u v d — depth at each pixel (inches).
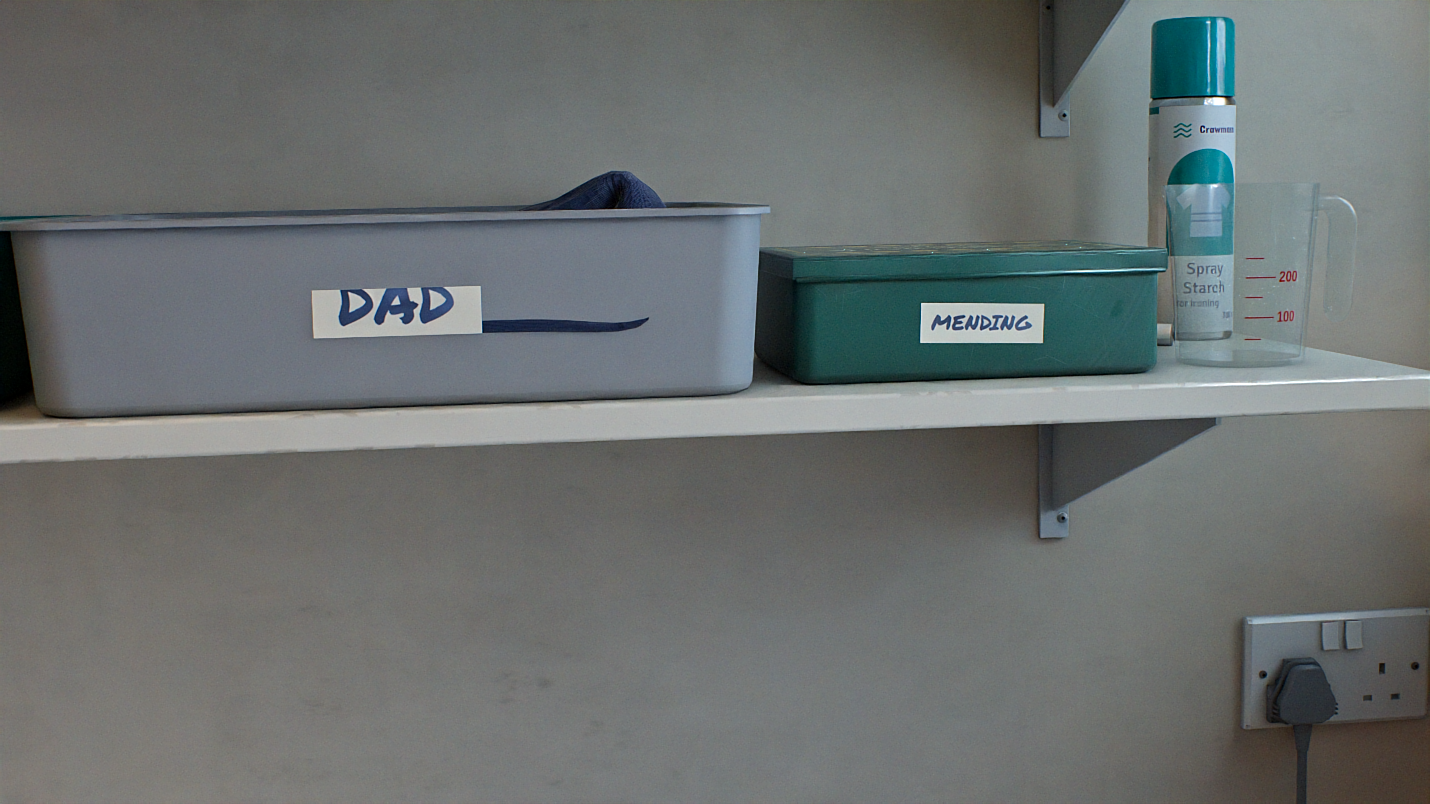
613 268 36.74
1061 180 50.81
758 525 50.87
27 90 46.95
